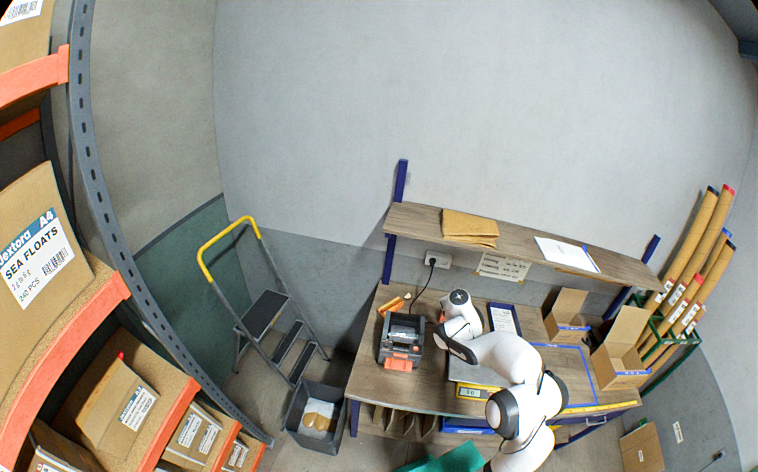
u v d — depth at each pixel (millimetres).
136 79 537
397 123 1005
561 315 1247
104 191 293
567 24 572
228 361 1644
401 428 1352
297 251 1512
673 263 868
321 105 1010
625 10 391
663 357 1049
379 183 1176
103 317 313
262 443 1179
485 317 1307
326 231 1387
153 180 828
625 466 901
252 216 1432
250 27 805
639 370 787
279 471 1127
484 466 477
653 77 519
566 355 1083
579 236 1089
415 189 1159
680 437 557
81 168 222
